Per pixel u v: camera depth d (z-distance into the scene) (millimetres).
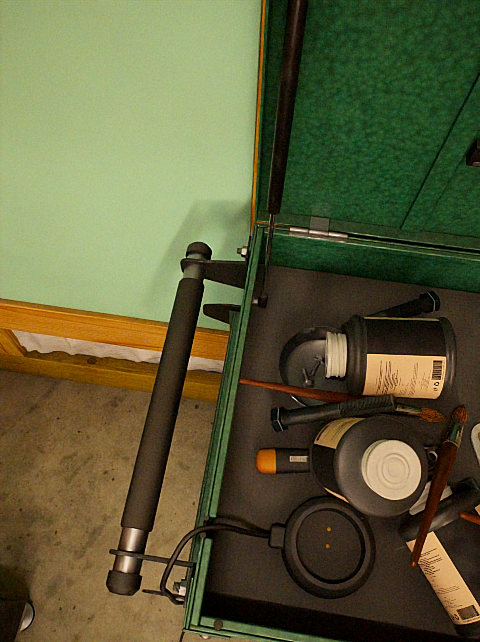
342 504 549
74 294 1061
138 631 1267
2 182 770
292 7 378
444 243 630
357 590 535
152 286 981
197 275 644
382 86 459
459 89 450
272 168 490
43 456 1450
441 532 485
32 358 1424
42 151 697
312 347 649
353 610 527
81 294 1057
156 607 1290
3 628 1119
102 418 1500
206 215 765
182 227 800
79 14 515
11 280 1049
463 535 480
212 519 566
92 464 1442
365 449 474
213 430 729
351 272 701
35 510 1386
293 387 564
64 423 1492
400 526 563
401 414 594
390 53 429
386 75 448
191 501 1402
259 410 618
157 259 893
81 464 1441
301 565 521
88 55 554
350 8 400
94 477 1426
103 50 546
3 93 619
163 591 509
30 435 1475
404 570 544
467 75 437
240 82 554
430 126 491
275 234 638
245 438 603
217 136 626
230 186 701
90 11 510
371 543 533
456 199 577
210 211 755
